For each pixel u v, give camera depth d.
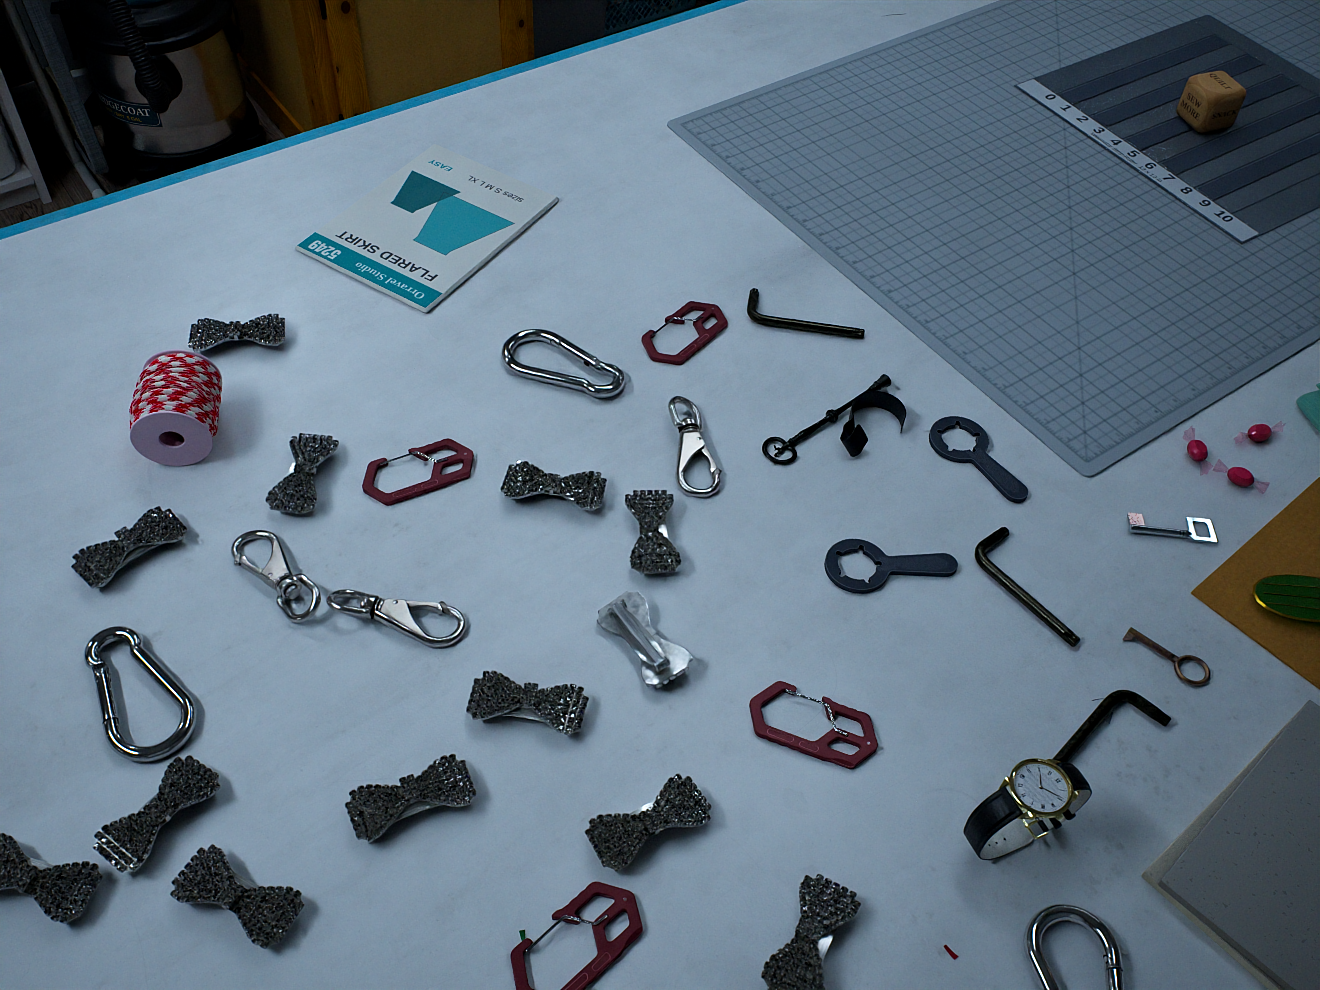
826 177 1.318
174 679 0.887
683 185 1.303
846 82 1.439
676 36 1.493
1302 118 1.430
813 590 0.974
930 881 0.825
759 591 0.971
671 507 1.021
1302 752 0.881
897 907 0.812
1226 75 1.387
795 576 0.982
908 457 1.069
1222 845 0.833
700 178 1.312
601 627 0.936
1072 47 1.512
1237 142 1.392
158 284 1.168
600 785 0.859
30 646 0.909
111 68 2.470
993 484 1.052
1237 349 1.172
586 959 0.781
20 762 0.850
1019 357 1.152
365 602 0.930
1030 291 1.213
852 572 0.987
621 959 0.782
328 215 1.245
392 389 1.094
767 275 1.216
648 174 1.313
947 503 1.037
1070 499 1.046
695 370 1.126
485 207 1.254
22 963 0.764
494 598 0.955
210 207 1.245
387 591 0.955
